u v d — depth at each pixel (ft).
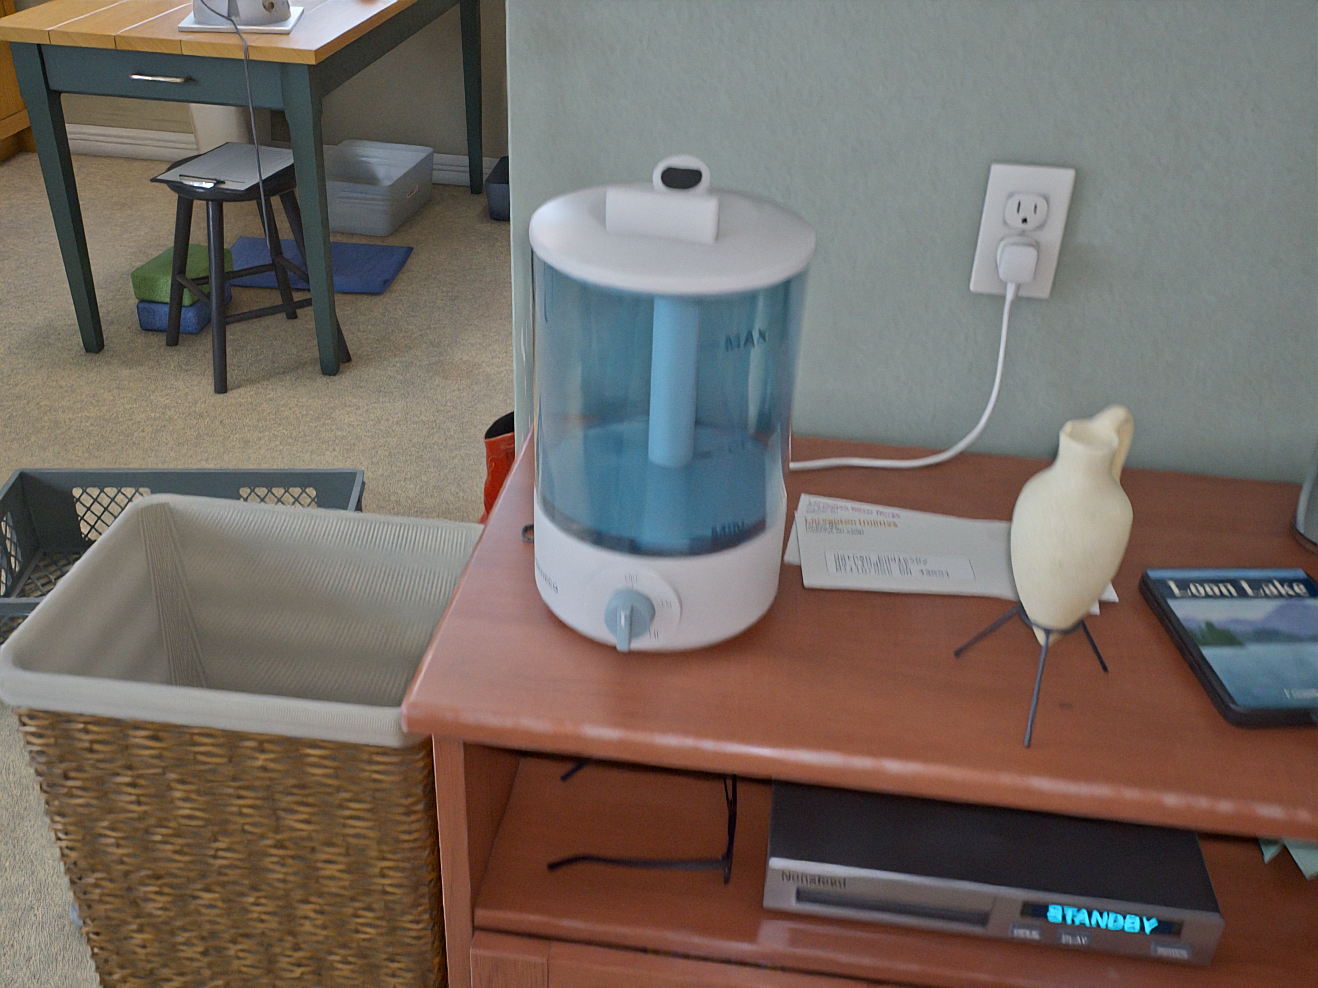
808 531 3.426
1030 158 3.516
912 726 2.786
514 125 3.649
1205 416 3.838
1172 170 3.486
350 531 4.777
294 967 4.530
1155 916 3.048
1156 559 3.398
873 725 2.784
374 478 8.562
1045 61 3.384
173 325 10.064
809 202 3.656
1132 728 2.812
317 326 9.629
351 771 3.977
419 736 3.875
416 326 10.699
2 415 9.091
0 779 6.061
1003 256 3.586
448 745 2.896
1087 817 3.305
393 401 9.525
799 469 3.731
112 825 4.239
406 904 4.286
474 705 2.785
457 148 13.781
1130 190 3.527
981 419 3.935
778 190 3.649
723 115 3.561
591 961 3.144
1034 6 3.319
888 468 3.758
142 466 8.570
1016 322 3.761
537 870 3.298
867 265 3.729
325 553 4.839
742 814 3.497
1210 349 3.730
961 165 3.549
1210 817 2.640
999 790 2.674
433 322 10.784
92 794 4.161
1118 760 2.721
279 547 4.848
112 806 4.179
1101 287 3.676
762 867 3.338
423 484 8.522
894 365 3.879
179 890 4.413
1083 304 3.708
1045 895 3.080
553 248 2.567
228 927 4.456
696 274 2.474
